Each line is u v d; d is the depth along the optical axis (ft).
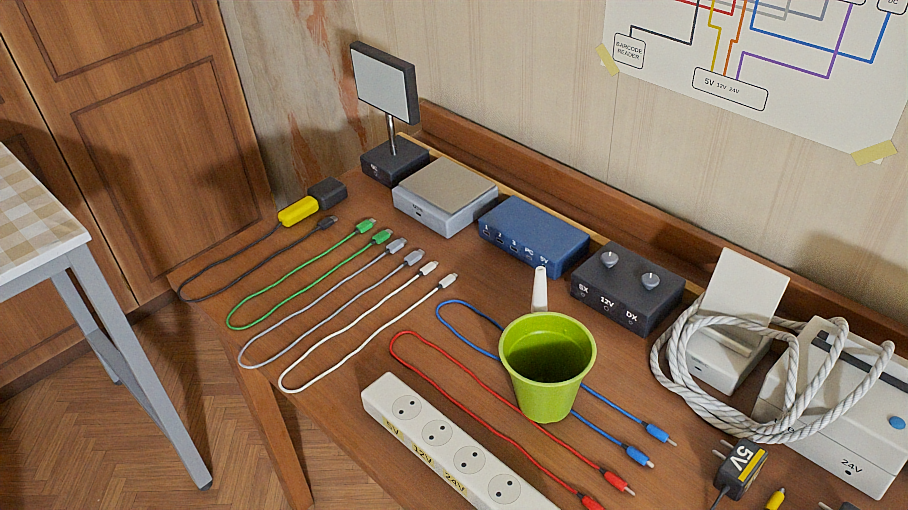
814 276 3.347
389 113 4.089
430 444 2.789
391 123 4.183
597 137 3.882
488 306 3.513
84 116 5.592
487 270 3.707
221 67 6.260
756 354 3.042
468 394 3.120
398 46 4.748
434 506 2.733
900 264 3.011
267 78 6.393
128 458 5.837
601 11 3.438
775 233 3.379
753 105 3.117
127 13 5.478
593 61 3.631
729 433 2.873
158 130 6.096
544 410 2.880
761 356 3.132
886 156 2.818
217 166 6.689
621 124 3.713
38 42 5.110
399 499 2.808
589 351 2.832
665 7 3.178
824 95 2.870
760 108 3.100
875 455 2.542
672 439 2.897
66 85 5.391
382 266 3.774
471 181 4.047
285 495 5.336
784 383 2.682
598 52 3.575
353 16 4.942
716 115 3.278
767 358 3.180
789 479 2.738
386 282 3.680
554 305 3.494
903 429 2.504
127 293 6.600
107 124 5.753
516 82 4.115
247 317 3.545
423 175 4.117
